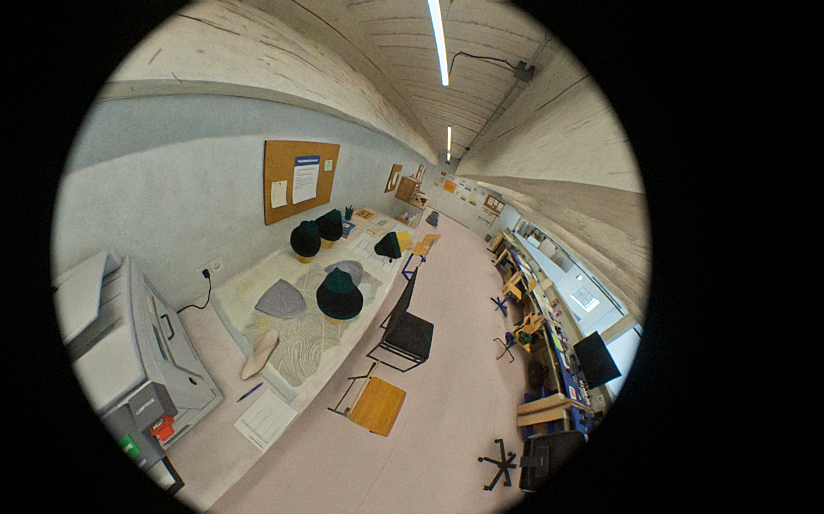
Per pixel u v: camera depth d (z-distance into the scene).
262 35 0.167
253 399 0.395
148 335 0.187
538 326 1.414
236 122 0.426
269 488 0.362
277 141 0.628
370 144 1.361
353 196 1.654
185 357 0.301
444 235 4.487
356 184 1.571
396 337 1.248
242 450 0.234
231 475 0.150
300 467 0.563
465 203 5.582
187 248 0.506
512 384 1.214
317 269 1.012
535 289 1.968
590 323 2.756
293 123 0.648
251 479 0.377
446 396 1.189
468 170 1.805
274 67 0.270
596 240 0.356
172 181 0.339
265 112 0.495
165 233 0.389
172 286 0.480
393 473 0.584
